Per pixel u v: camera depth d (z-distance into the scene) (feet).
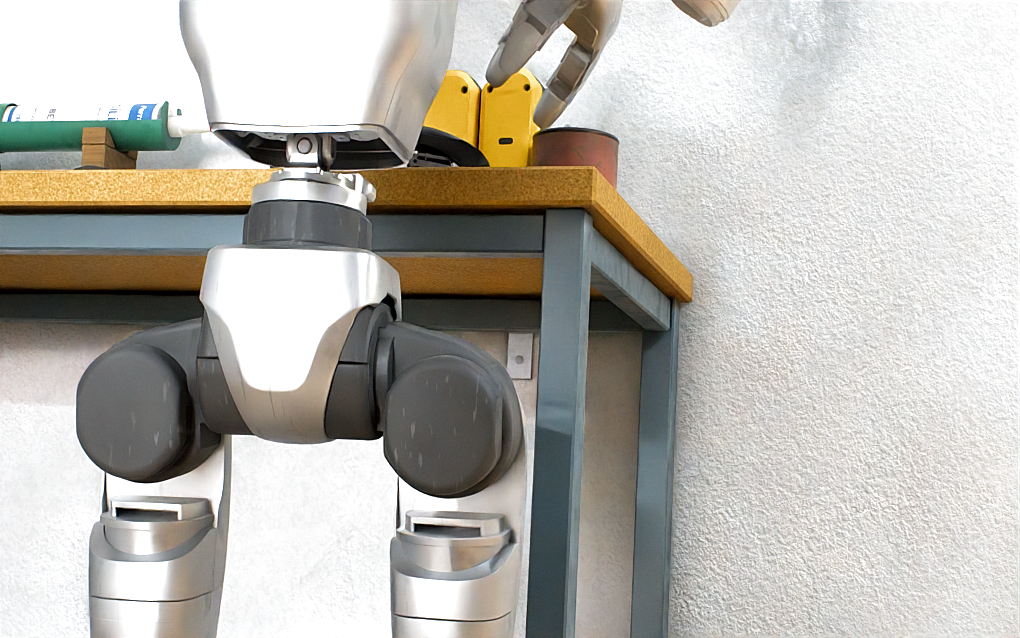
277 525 6.706
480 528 4.109
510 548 4.130
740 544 6.236
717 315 6.367
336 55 4.066
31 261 6.296
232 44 4.114
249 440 6.783
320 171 4.172
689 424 6.341
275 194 4.120
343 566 6.614
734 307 6.355
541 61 6.676
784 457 6.236
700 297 6.393
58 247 5.308
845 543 6.140
